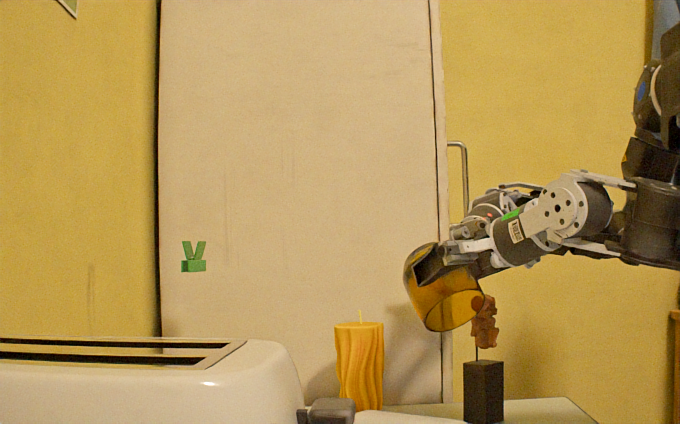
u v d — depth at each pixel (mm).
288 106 1118
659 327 1603
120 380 293
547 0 1660
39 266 733
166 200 1120
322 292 1100
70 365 314
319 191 1109
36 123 733
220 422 293
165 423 288
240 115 1121
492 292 1629
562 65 1649
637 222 673
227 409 295
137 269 1054
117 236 975
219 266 1110
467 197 1132
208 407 293
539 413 942
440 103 1109
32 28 719
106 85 942
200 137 1123
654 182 685
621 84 1640
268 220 1110
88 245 872
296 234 1107
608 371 1604
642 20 1645
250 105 1122
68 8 805
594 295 1616
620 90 1639
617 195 1626
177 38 1134
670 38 861
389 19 1118
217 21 1132
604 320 1611
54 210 776
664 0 1524
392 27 1117
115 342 410
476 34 1664
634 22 1646
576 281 1620
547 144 1641
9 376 295
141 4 1085
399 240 1098
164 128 1127
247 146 1118
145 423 287
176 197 1119
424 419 787
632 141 1037
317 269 1102
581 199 665
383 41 1117
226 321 1105
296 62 1122
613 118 1636
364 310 1095
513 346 1619
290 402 345
